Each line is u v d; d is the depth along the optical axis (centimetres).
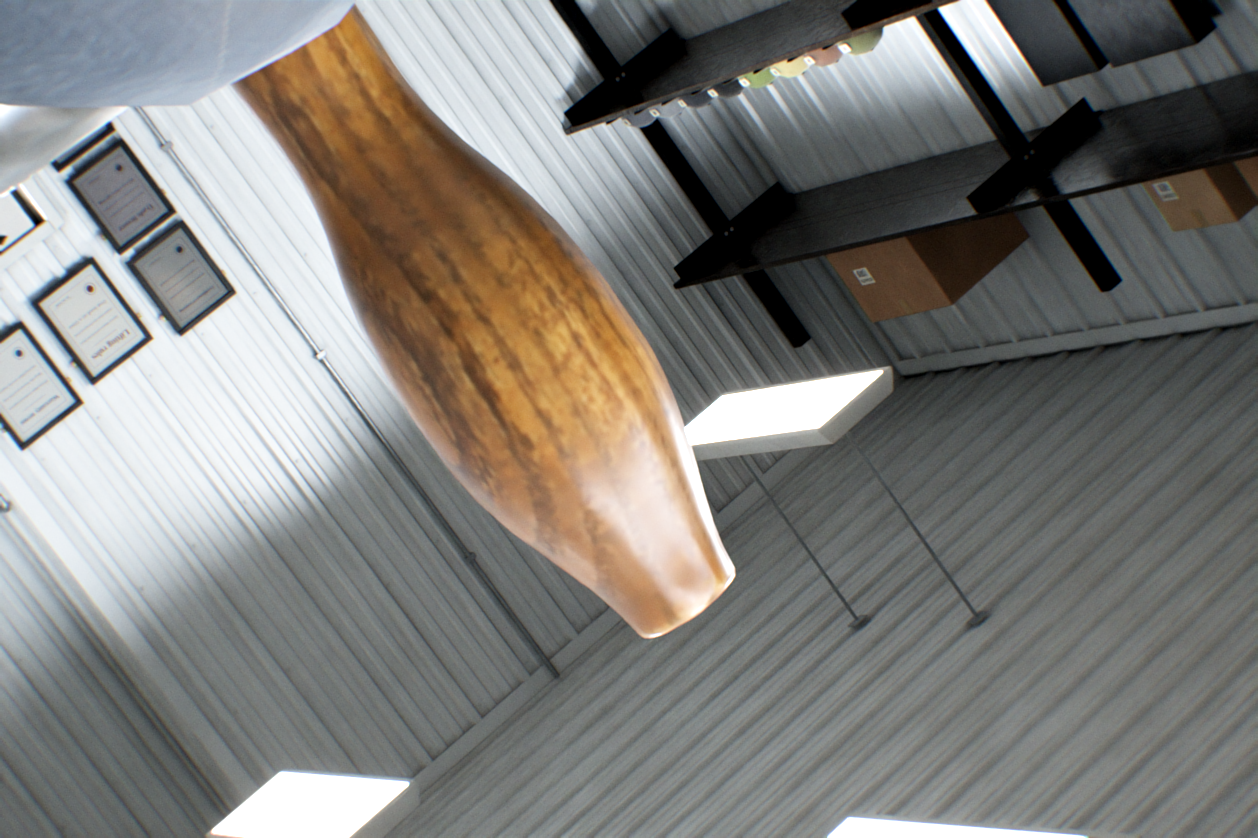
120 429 1377.8
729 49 1367.8
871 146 1410.5
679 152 1467.5
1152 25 1178.7
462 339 37.7
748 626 1343.2
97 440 1372.8
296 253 1409.8
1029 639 1136.7
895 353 1506.8
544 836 1275.9
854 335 1507.6
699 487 39.2
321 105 37.7
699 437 1234.2
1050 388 1362.1
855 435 1484.4
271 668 1394.8
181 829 1424.7
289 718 1398.3
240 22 7.0
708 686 1311.7
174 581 1383.1
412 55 1436.4
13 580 1403.7
